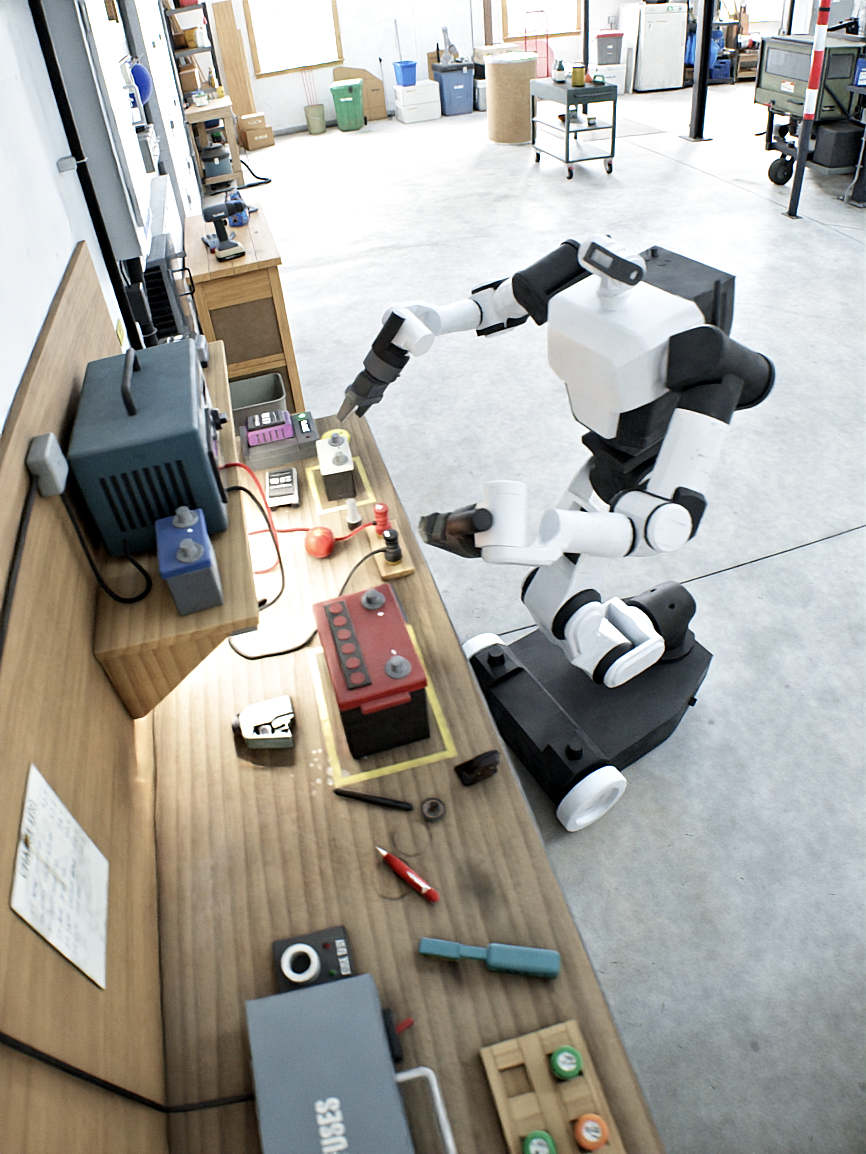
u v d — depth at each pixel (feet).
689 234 15.893
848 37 19.373
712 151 21.547
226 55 27.853
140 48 10.466
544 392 11.229
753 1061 4.180
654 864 5.444
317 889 2.958
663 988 4.684
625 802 5.917
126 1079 2.066
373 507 4.538
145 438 3.117
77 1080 1.760
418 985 2.590
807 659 6.723
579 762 5.580
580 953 2.595
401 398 11.620
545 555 3.376
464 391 11.546
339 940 2.713
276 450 5.398
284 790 3.363
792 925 4.839
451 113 29.504
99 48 4.793
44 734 2.313
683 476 3.493
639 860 5.493
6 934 1.679
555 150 20.960
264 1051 2.242
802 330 11.846
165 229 8.297
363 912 2.854
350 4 27.864
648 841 5.606
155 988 2.612
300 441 5.427
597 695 6.208
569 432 10.304
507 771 3.291
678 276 4.008
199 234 10.532
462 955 2.595
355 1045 2.231
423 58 29.782
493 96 23.613
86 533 3.376
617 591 7.835
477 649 6.693
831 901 4.910
